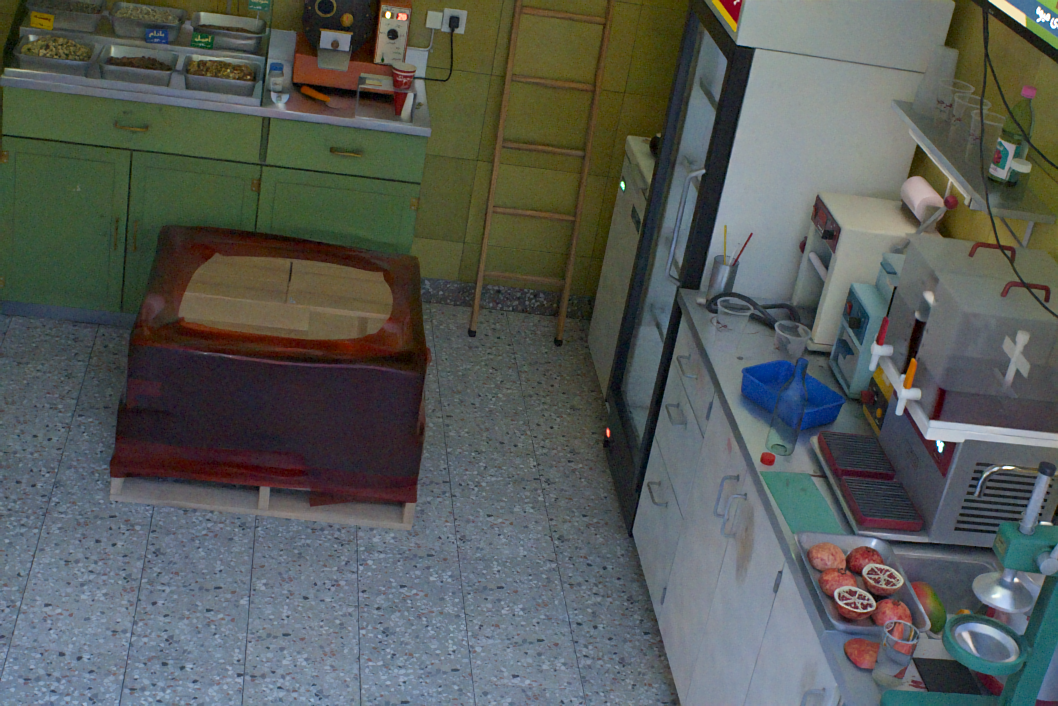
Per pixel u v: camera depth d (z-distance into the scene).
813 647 3.280
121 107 5.261
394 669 4.278
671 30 5.885
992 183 3.801
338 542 4.752
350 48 5.484
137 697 4.003
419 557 4.755
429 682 4.255
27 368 5.323
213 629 4.293
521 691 4.288
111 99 5.245
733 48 4.282
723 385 4.031
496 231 6.182
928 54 4.329
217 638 4.262
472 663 4.357
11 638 4.118
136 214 5.437
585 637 4.548
